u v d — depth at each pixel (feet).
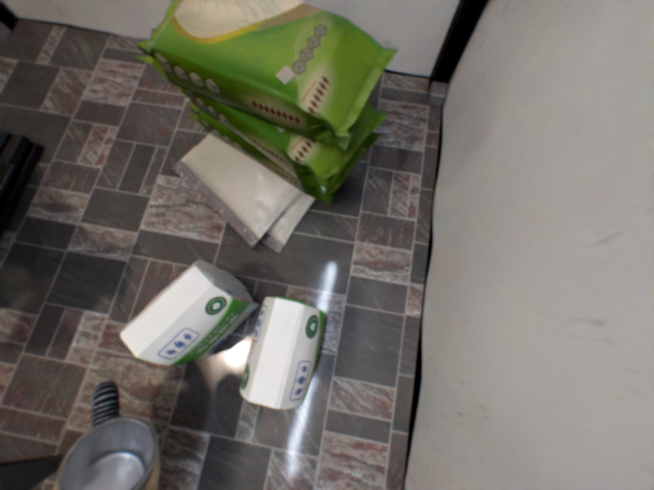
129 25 1.861
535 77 0.795
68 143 1.743
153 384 1.398
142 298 1.503
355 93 1.028
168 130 1.757
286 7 1.007
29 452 1.335
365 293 1.494
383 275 1.516
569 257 0.576
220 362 1.419
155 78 1.856
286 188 1.467
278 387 0.935
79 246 1.579
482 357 0.846
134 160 1.708
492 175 0.977
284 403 0.944
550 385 0.580
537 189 0.728
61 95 1.831
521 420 0.657
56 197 1.655
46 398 1.390
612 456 0.448
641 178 0.466
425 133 1.725
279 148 1.111
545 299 0.620
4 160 1.569
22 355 1.441
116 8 1.765
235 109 1.134
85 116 1.790
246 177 1.469
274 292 1.502
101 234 1.595
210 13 0.990
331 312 1.472
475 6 1.322
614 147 0.529
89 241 1.586
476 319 0.904
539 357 0.615
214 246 1.568
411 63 1.761
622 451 0.435
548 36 0.782
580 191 0.585
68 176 1.688
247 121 1.128
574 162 0.620
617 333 0.456
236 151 1.496
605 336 0.474
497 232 0.882
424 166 1.670
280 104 0.955
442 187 1.483
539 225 0.689
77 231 1.601
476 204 1.078
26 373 1.420
